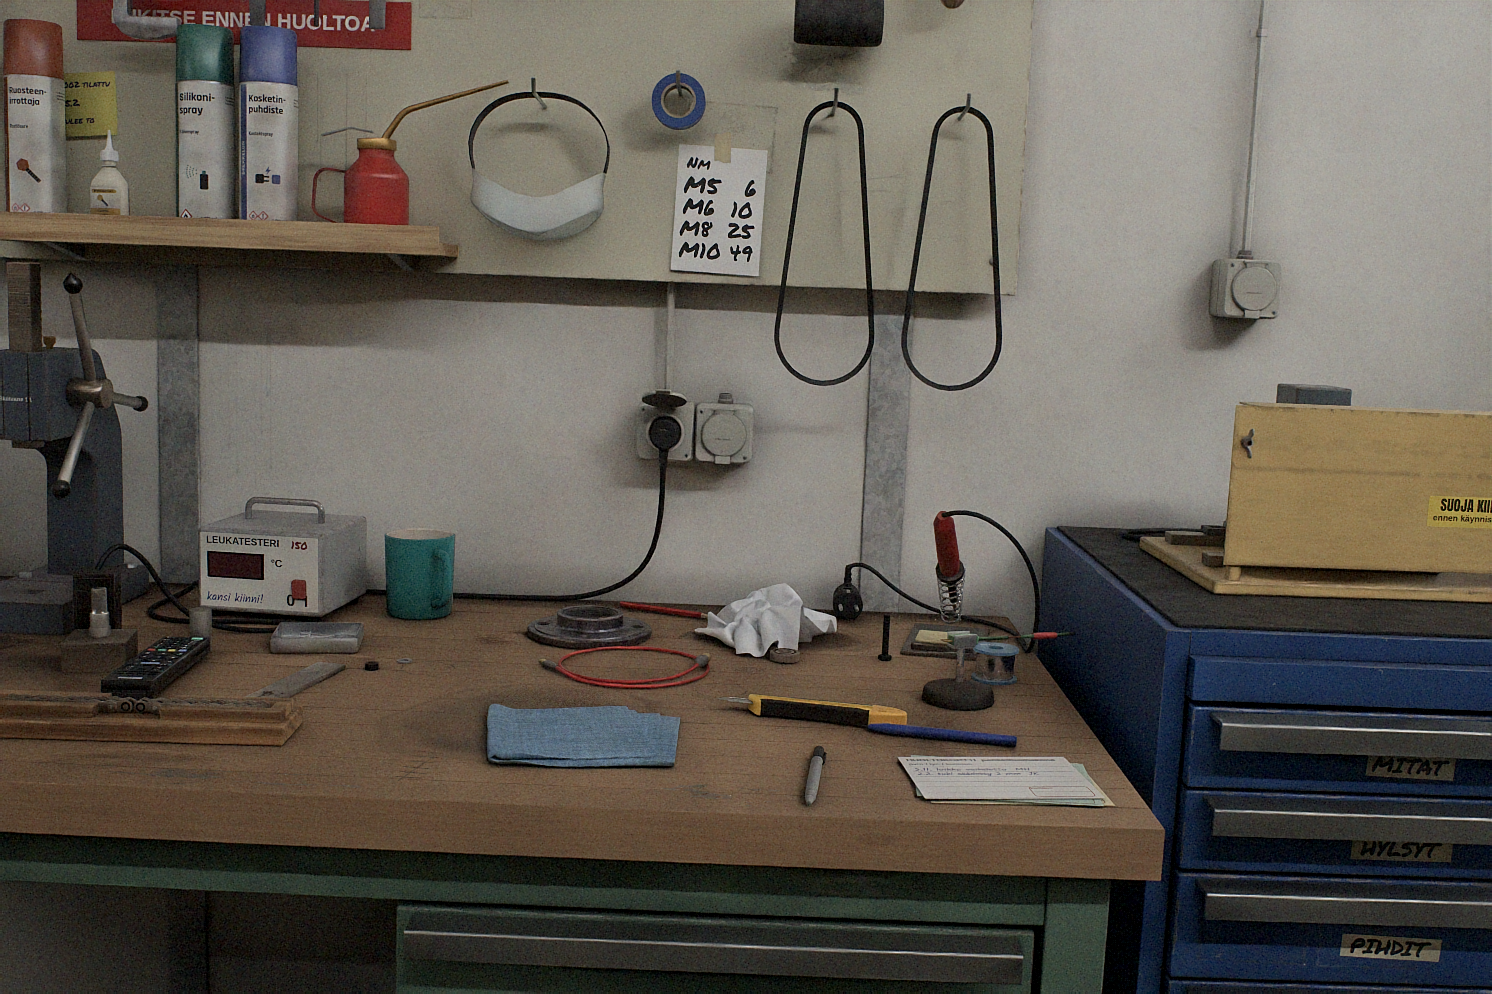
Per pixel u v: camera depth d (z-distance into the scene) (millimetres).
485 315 1829
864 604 1871
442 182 1760
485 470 1855
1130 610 1415
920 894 1171
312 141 1755
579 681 1483
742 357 1833
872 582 1867
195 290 1824
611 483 1856
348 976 1949
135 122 1753
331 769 1190
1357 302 1818
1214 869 1302
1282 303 1819
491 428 1848
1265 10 1747
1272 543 1426
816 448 1848
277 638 1539
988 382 1835
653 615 1791
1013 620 1876
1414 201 1800
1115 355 1829
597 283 1823
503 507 1862
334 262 1774
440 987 1185
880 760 1270
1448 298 1816
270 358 1839
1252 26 1774
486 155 1755
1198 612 1348
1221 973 1314
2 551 1875
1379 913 1270
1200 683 1278
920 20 1730
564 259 1771
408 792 1145
